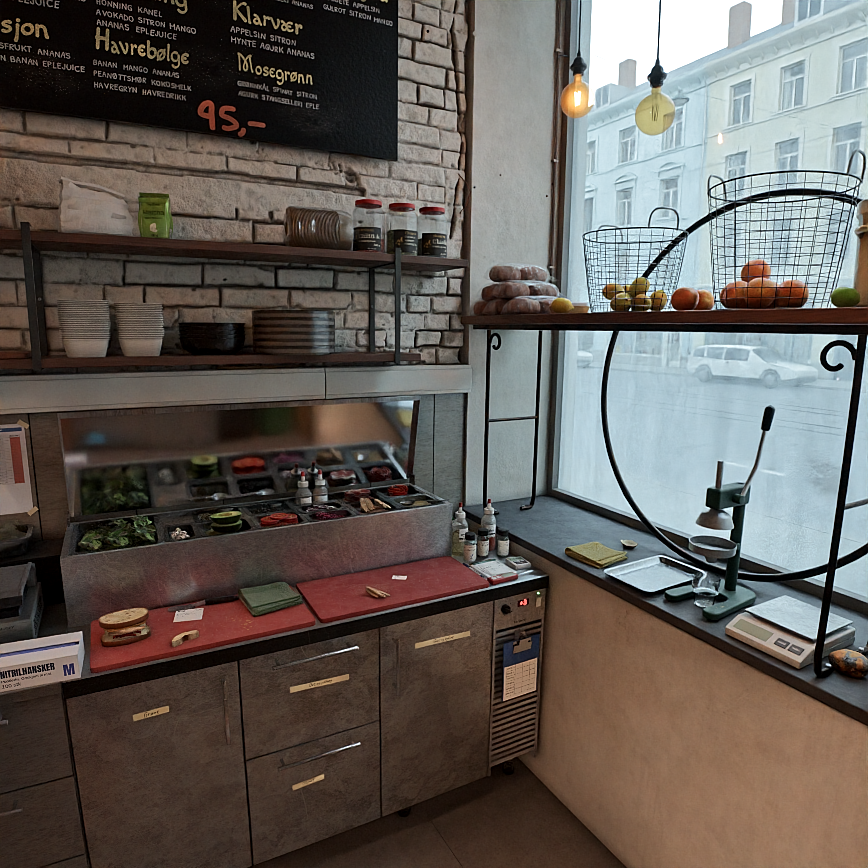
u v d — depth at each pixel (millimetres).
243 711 1706
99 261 1944
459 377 2592
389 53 2230
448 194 2500
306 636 1748
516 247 2664
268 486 2287
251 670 1698
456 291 2585
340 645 1822
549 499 2884
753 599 1757
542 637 2222
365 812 1969
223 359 1942
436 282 2535
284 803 1818
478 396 2696
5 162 1771
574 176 2704
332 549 2083
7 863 1461
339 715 1860
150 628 1673
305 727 1810
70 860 1536
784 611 1585
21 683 1414
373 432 2420
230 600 1881
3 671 1392
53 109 1767
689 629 1653
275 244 2208
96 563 1729
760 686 1473
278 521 2062
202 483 2161
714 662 1590
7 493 1908
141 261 2009
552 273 2781
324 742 1850
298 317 1983
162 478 2086
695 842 1679
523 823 2124
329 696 1832
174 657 1580
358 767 1926
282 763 1767
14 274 1832
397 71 2257
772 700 1446
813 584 1829
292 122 2108
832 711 1315
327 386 2317
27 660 1424
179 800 1656
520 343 2758
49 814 1493
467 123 2503
